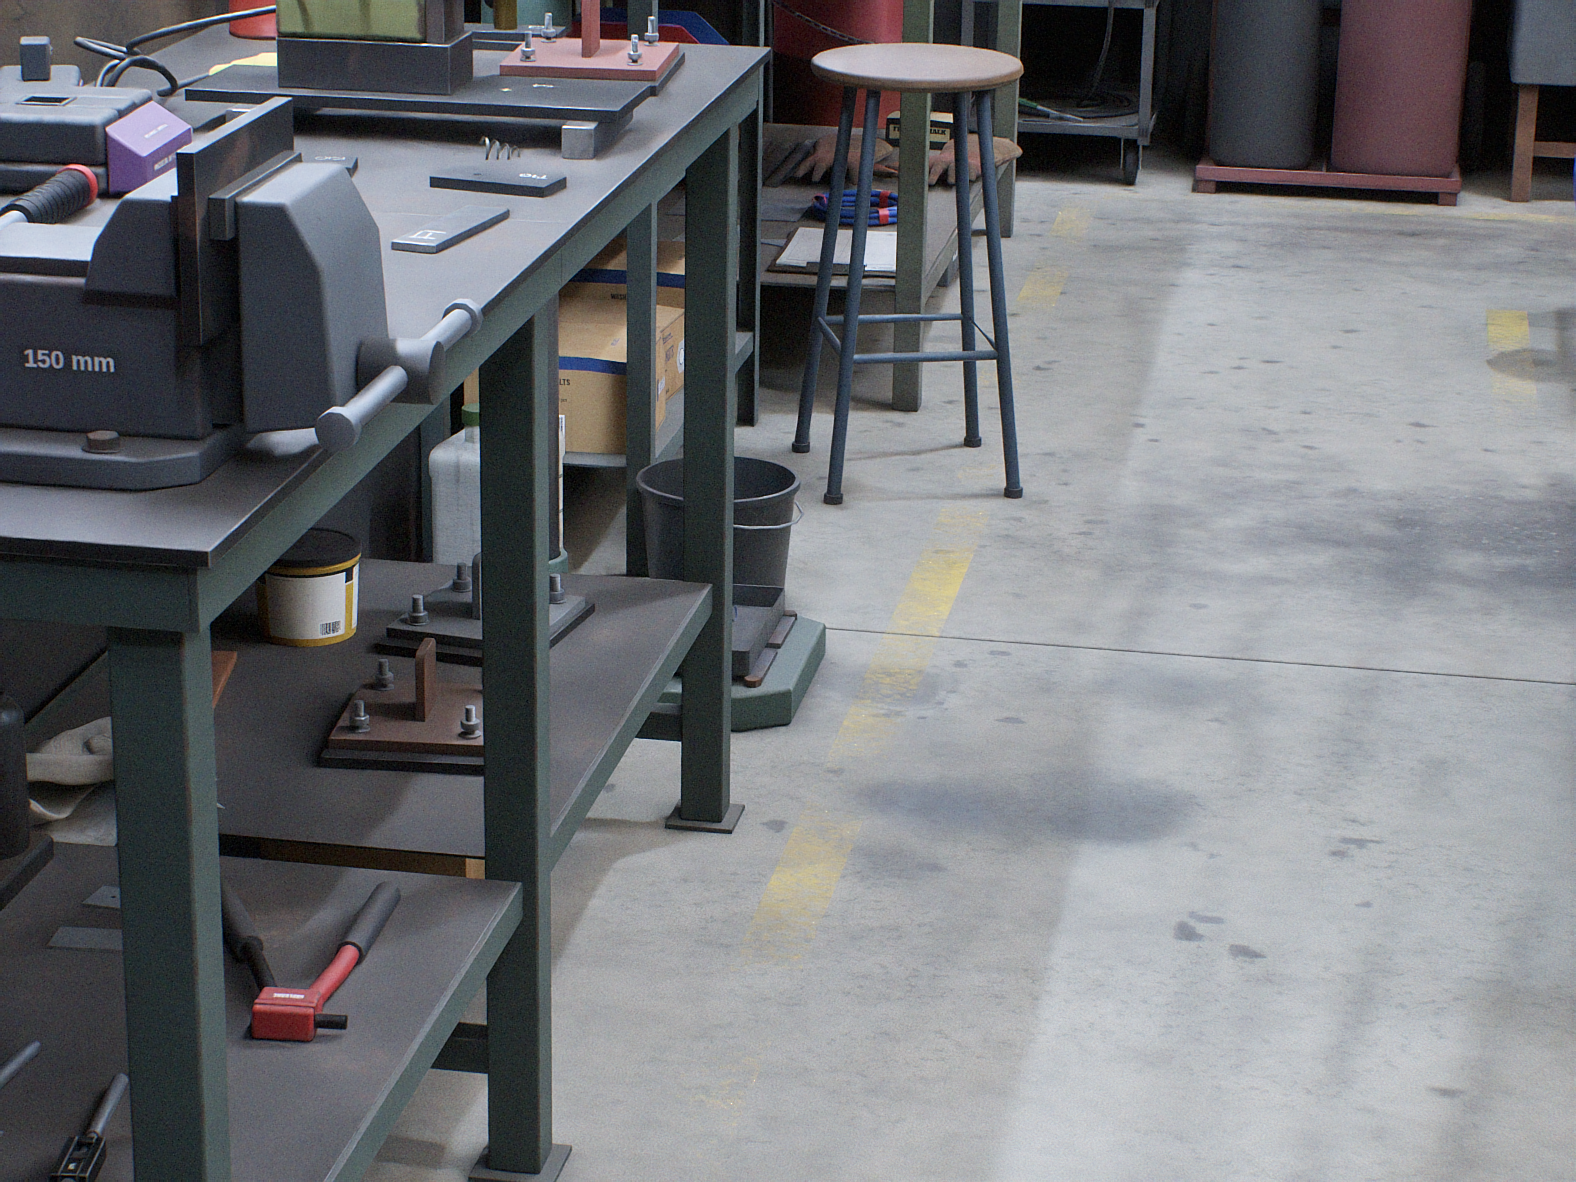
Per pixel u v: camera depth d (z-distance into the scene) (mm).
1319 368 6002
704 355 3775
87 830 3143
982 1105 3301
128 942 2136
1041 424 5625
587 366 4813
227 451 2180
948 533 5048
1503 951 3663
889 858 3877
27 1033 2742
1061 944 3661
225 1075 2204
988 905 3756
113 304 2125
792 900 3760
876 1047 3417
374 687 3444
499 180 2984
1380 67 7280
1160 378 5919
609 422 4836
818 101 7033
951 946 3652
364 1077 2678
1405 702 4394
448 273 2689
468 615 3666
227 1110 2214
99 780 3167
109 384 2142
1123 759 4184
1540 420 5700
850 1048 3414
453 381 2567
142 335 2128
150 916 2128
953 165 6402
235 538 2053
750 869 3840
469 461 4594
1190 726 4297
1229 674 4483
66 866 3064
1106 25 7897
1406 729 4300
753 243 5515
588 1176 3152
